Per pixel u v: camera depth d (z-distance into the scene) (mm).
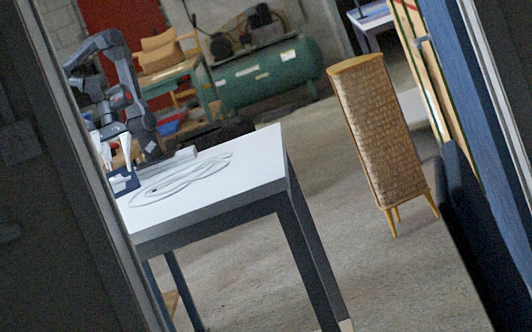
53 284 2943
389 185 5913
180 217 3247
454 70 3539
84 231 2909
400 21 6621
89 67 15375
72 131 2915
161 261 7325
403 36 6634
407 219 6189
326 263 4205
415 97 8052
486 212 2449
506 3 2829
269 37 11321
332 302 4228
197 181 3645
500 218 3849
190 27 11704
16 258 2932
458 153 2469
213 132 7503
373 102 5863
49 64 2928
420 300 4926
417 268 5348
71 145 2875
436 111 6503
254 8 11294
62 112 2883
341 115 10038
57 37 15310
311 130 9871
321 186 7697
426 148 7631
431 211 6166
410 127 8472
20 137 2852
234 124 7566
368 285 5374
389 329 4734
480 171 3983
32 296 2948
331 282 4216
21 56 2838
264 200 3253
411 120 7330
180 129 8597
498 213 3858
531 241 3164
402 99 8163
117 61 4080
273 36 11320
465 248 2201
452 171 2287
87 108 14952
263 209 3257
